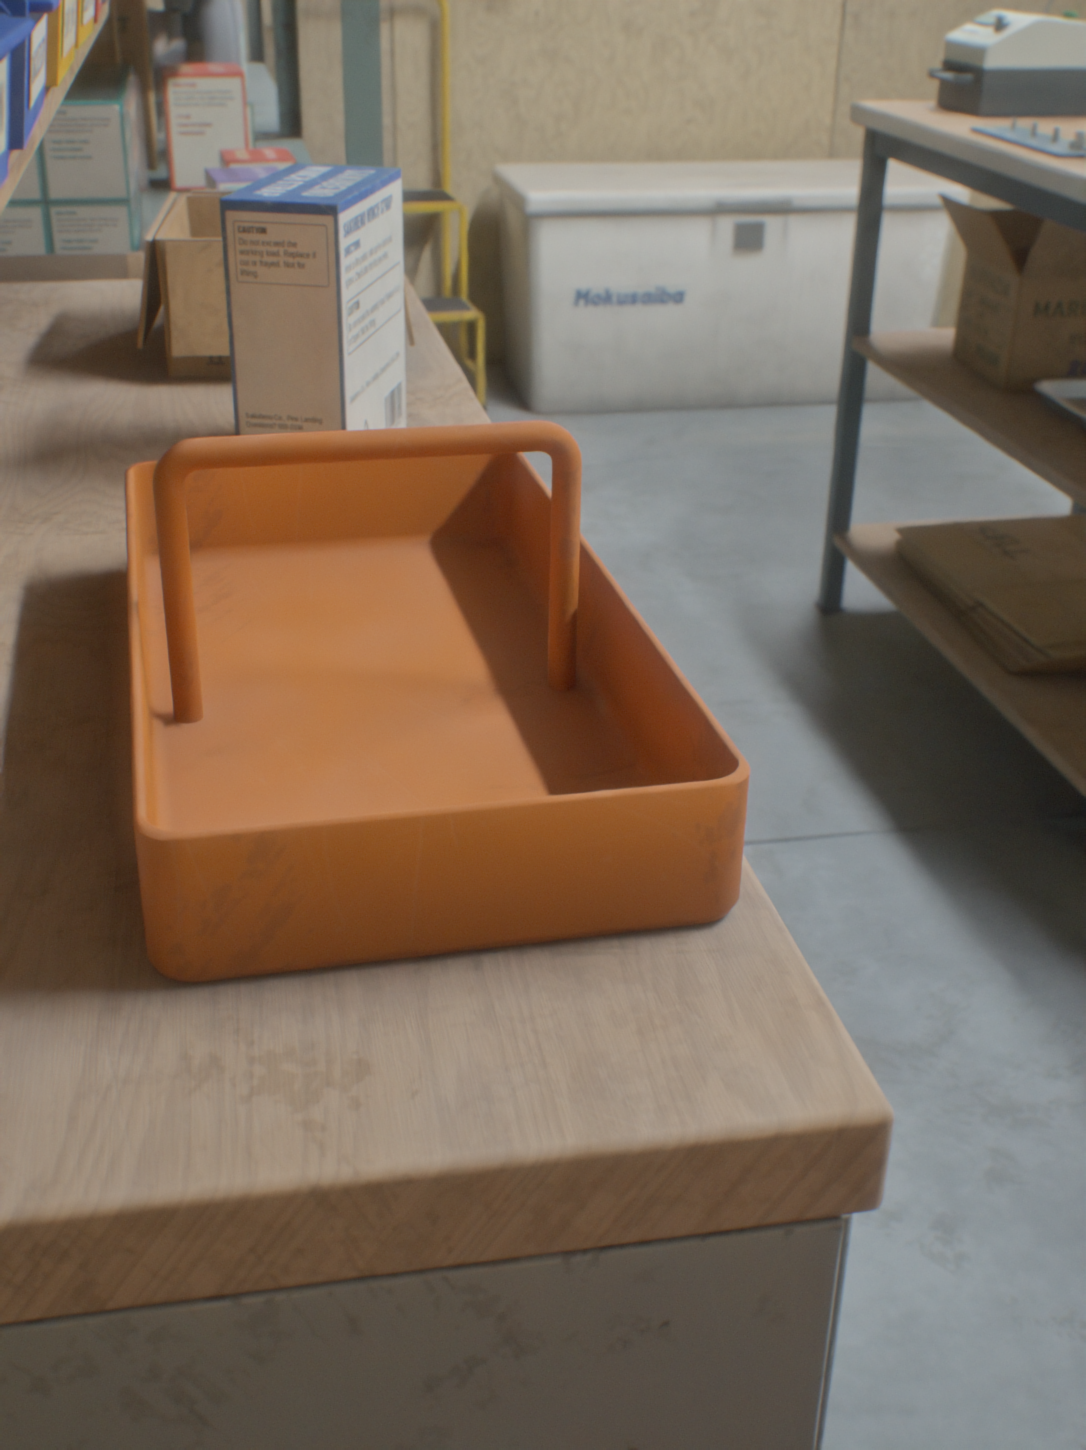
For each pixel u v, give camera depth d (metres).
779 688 2.827
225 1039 0.494
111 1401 0.461
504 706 0.689
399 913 0.520
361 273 0.913
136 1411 0.464
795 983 0.524
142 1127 0.459
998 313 2.588
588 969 0.529
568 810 0.517
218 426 1.055
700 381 4.316
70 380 1.148
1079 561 2.762
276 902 0.508
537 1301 0.475
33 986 0.517
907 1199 1.722
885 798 2.487
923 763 2.590
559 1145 0.455
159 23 2.933
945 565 2.739
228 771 0.635
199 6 2.585
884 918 2.195
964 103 2.636
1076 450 2.317
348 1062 0.485
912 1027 1.984
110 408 1.088
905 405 4.411
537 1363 0.486
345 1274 0.457
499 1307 0.473
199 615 0.771
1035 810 2.461
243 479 0.824
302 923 0.514
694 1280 0.483
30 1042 0.492
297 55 2.531
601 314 4.181
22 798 0.623
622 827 0.524
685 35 4.436
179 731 0.665
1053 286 2.523
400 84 4.357
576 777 0.635
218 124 2.086
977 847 2.363
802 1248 0.485
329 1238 0.450
